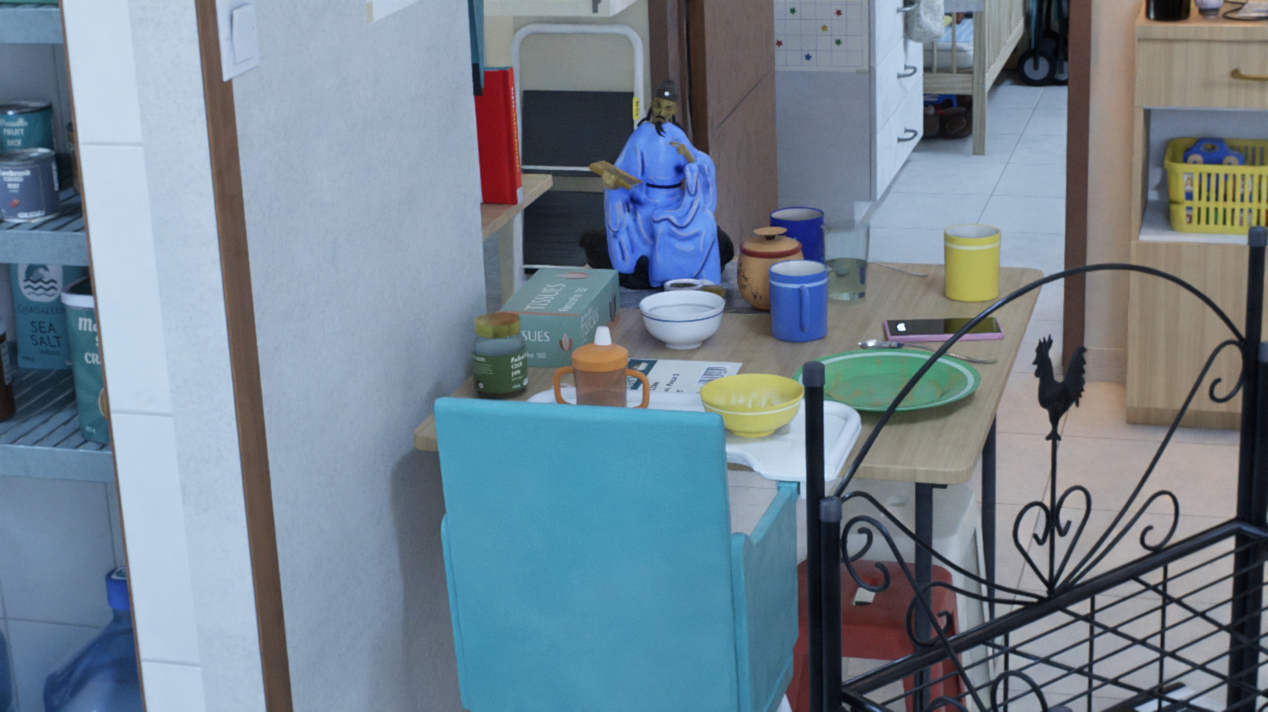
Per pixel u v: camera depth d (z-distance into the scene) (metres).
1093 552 2.060
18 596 3.403
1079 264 5.063
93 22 2.337
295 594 2.616
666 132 3.366
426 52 2.933
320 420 2.662
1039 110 7.818
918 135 7.094
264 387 2.508
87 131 2.379
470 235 3.128
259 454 2.490
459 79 3.056
